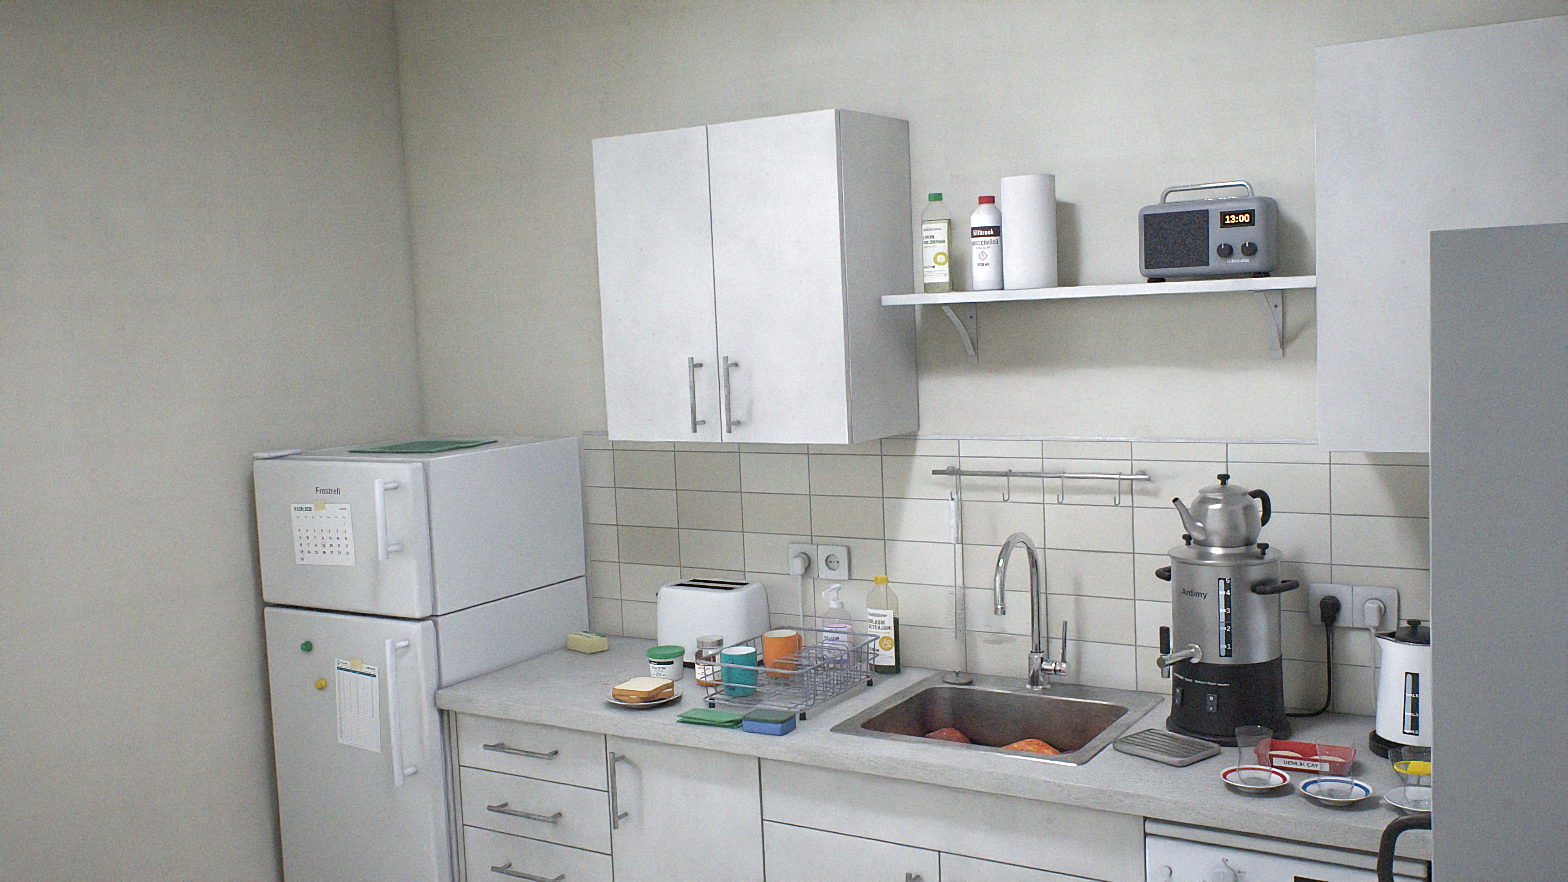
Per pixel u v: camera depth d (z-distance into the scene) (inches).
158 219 136.22
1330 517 112.92
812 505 137.85
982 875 106.62
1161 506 119.87
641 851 123.80
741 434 125.83
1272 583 107.02
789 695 122.83
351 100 155.51
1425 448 96.79
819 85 133.17
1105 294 112.62
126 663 133.96
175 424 137.95
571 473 149.12
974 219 120.63
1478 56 92.83
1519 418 39.34
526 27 150.80
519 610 142.74
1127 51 117.82
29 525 126.05
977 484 128.51
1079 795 100.21
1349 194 97.71
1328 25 109.59
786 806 115.32
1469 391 39.93
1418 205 95.54
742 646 124.98
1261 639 106.71
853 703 122.71
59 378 128.19
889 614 130.64
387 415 160.23
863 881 112.18
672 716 121.21
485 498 138.54
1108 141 119.39
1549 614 39.44
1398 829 43.85
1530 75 91.41
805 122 119.35
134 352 134.28
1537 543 39.42
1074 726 120.85
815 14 132.65
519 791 130.72
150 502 135.83
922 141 128.26
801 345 121.70
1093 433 122.59
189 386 139.19
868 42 130.09
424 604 132.04
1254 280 106.55
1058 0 120.44
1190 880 97.59
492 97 154.23
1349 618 112.42
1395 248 96.53
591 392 151.12
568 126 149.18
